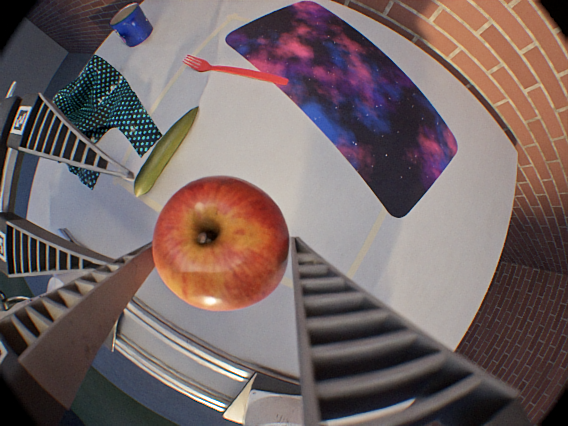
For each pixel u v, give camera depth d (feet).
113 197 1.028
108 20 1.854
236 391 1.069
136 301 1.001
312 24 1.077
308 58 1.076
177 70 1.043
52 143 0.206
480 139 1.153
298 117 1.082
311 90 1.078
